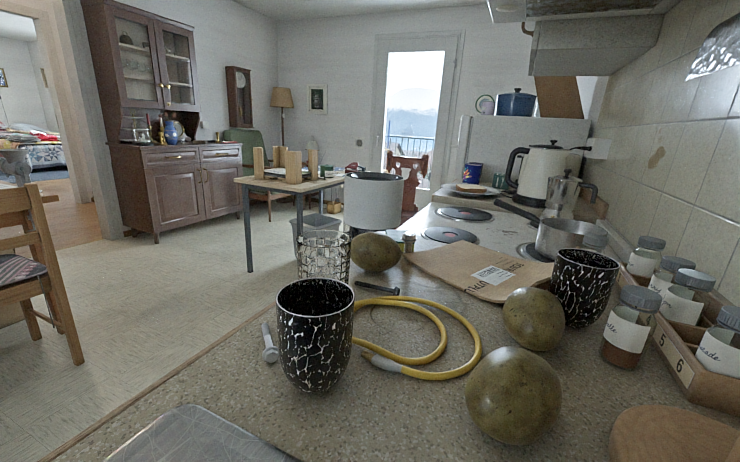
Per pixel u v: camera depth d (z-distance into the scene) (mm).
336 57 4104
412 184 2765
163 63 2820
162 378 320
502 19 1019
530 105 1682
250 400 302
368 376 339
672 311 415
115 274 2347
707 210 539
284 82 4506
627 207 900
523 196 1214
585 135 1508
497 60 3395
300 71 4361
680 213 621
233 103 3797
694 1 733
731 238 470
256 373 334
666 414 292
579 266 407
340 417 290
